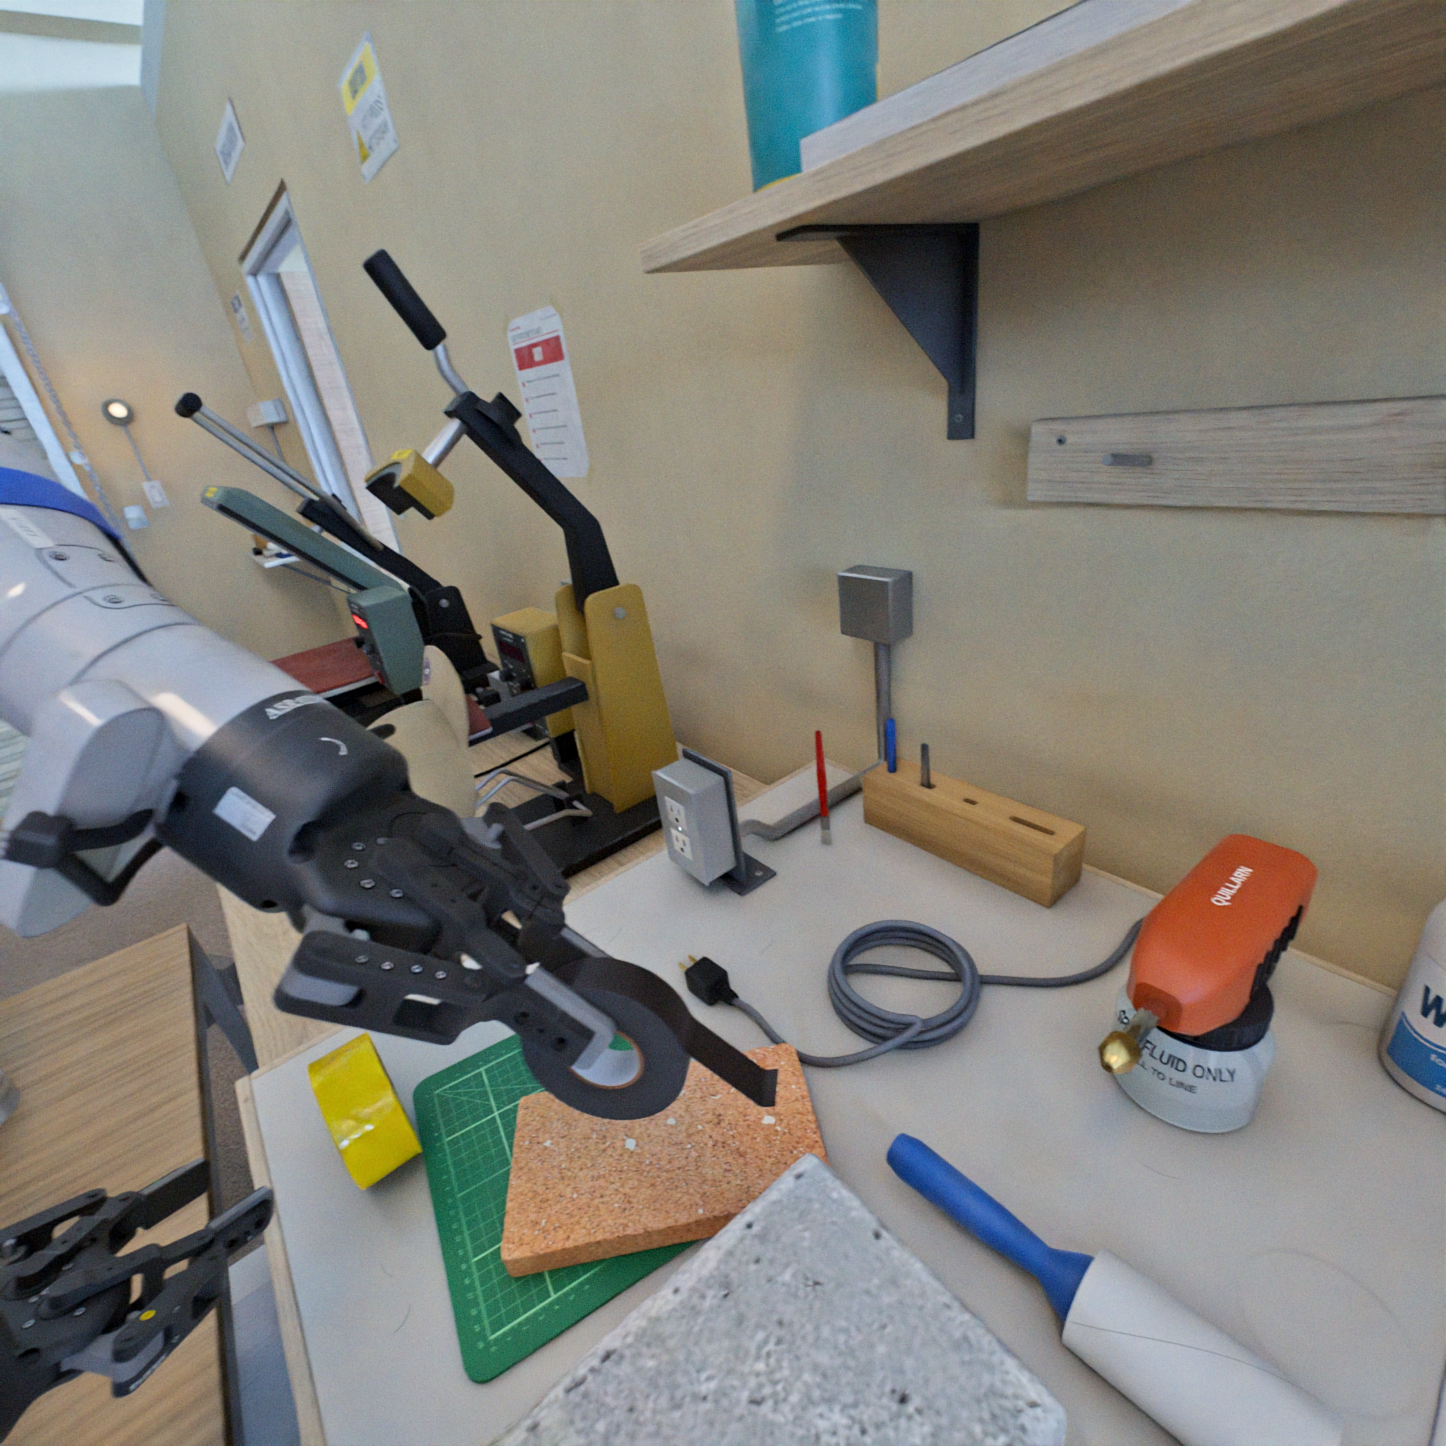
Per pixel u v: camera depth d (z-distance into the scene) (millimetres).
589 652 1101
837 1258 323
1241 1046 454
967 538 744
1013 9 546
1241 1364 336
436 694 914
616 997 256
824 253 657
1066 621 693
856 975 649
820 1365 289
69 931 2470
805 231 513
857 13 505
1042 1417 266
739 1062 273
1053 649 715
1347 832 574
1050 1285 391
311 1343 445
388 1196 523
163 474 3420
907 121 408
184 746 238
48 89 2881
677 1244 463
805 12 499
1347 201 448
